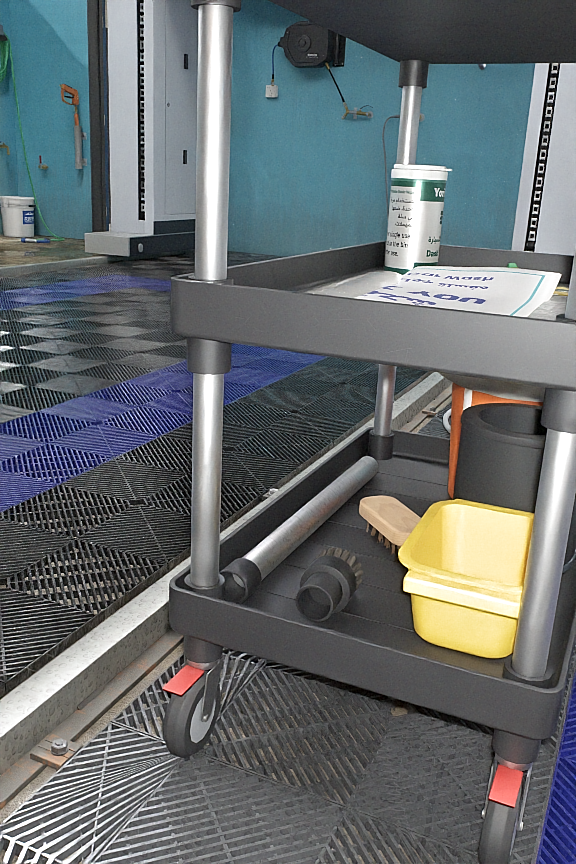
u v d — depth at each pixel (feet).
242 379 8.919
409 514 3.735
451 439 4.302
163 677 3.685
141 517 5.289
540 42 3.526
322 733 3.364
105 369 9.133
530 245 15.977
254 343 2.581
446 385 9.067
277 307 2.513
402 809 2.969
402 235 4.120
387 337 2.392
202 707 3.097
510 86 18.879
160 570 4.632
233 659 3.829
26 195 25.323
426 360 2.361
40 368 8.964
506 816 2.565
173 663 3.753
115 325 11.538
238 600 3.183
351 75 20.301
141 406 7.732
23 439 6.644
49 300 13.326
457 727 3.424
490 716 2.576
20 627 3.978
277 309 2.514
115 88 18.706
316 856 2.730
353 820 2.911
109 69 18.644
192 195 20.565
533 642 2.520
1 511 5.277
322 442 6.947
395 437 4.987
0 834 2.755
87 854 2.718
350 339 2.441
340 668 2.765
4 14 23.714
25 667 3.669
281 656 2.854
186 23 19.060
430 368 2.366
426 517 3.257
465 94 19.324
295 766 3.141
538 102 15.167
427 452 4.927
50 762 3.111
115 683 3.640
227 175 2.595
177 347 10.337
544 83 15.044
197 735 3.117
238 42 21.273
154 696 3.529
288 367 9.559
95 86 23.628
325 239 21.688
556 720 2.540
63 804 2.913
